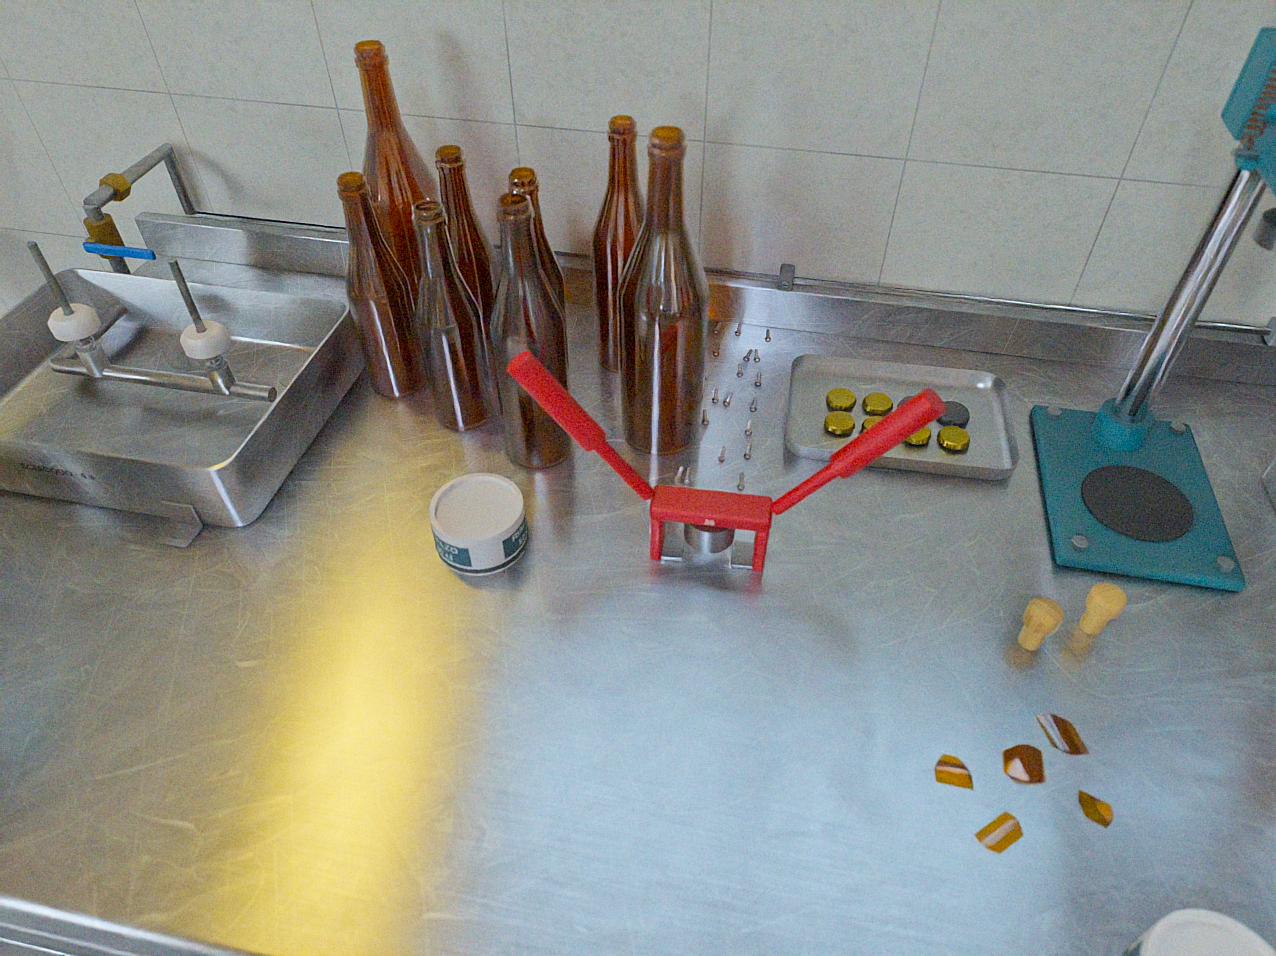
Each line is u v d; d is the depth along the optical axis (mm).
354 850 578
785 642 696
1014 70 786
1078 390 923
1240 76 642
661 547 746
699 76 844
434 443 861
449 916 549
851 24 787
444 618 712
